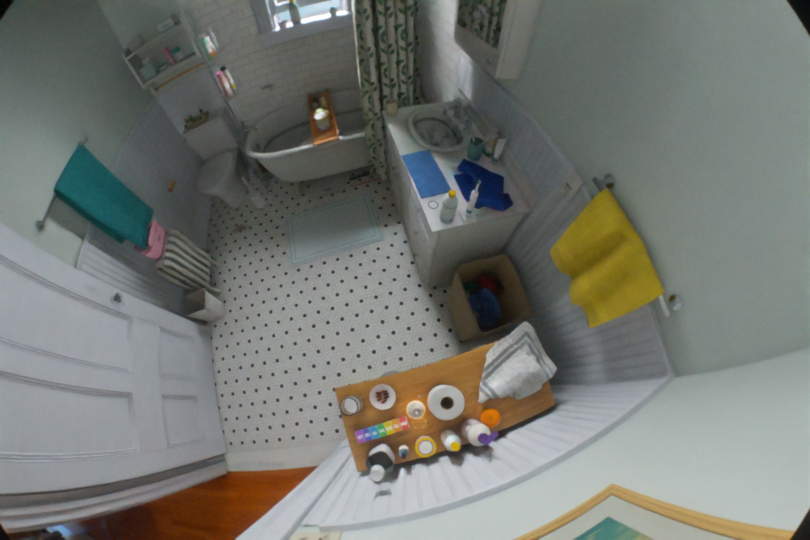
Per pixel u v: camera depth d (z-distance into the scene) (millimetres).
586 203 774
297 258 1959
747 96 141
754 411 139
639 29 305
